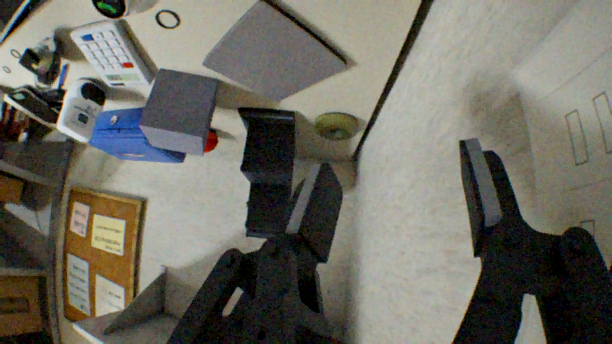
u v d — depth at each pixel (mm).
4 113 464
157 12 206
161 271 621
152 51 273
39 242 628
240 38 245
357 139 534
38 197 682
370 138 523
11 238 594
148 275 622
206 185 694
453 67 173
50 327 523
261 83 334
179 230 660
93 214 656
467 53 148
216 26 240
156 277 589
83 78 310
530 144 91
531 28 77
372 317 342
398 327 234
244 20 218
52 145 747
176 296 609
